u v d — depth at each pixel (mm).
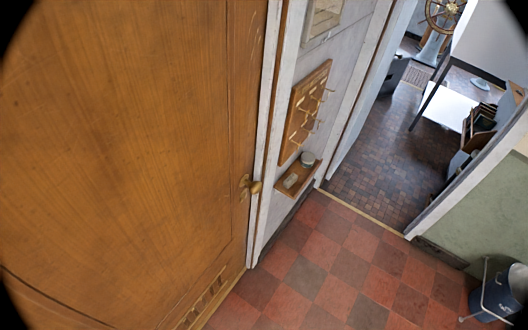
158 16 314
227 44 456
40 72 226
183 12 343
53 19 211
